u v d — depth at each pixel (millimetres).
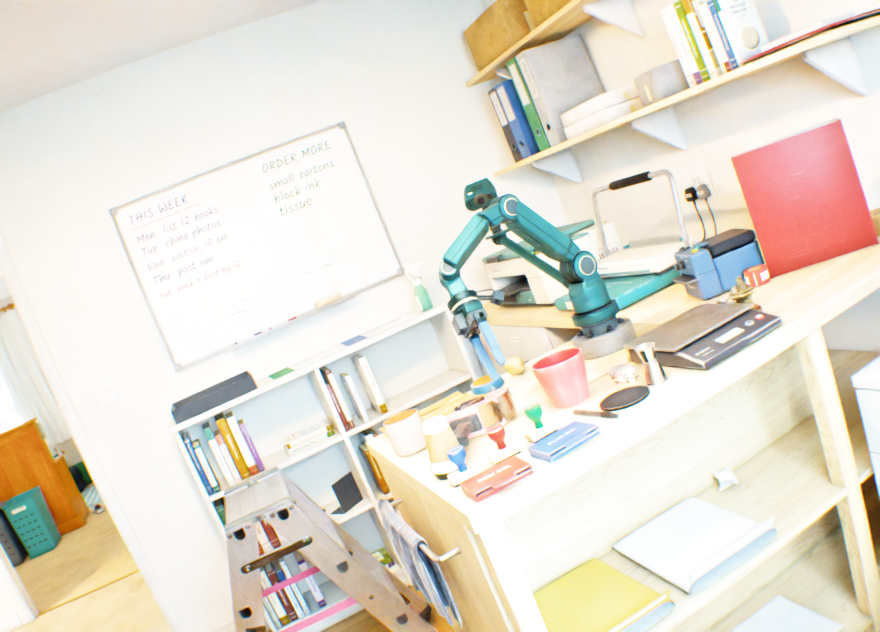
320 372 2961
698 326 1454
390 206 3150
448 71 3242
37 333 2664
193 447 2682
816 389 1417
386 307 3141
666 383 1357
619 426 1248
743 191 1721
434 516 1387
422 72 3202
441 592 1491
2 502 5750
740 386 1742
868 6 1613
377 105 3134
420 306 2969
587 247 2598
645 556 1479
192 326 2866
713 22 1827
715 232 2486
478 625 1461
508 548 1167
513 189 3340
